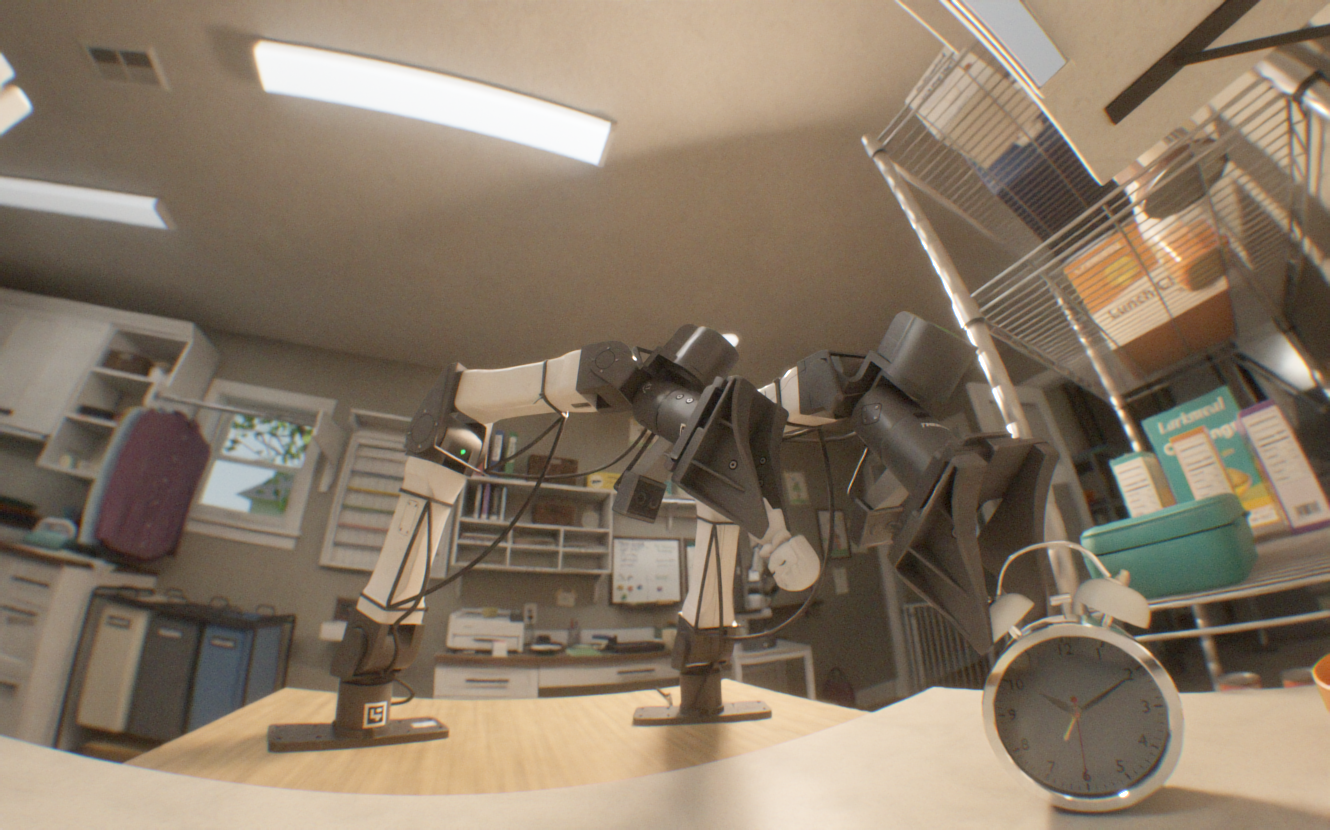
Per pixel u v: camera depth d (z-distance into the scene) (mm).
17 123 645
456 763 316
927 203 1498
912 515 236
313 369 2152
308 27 796
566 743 402
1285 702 114
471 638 1628
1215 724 133
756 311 2156
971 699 321
